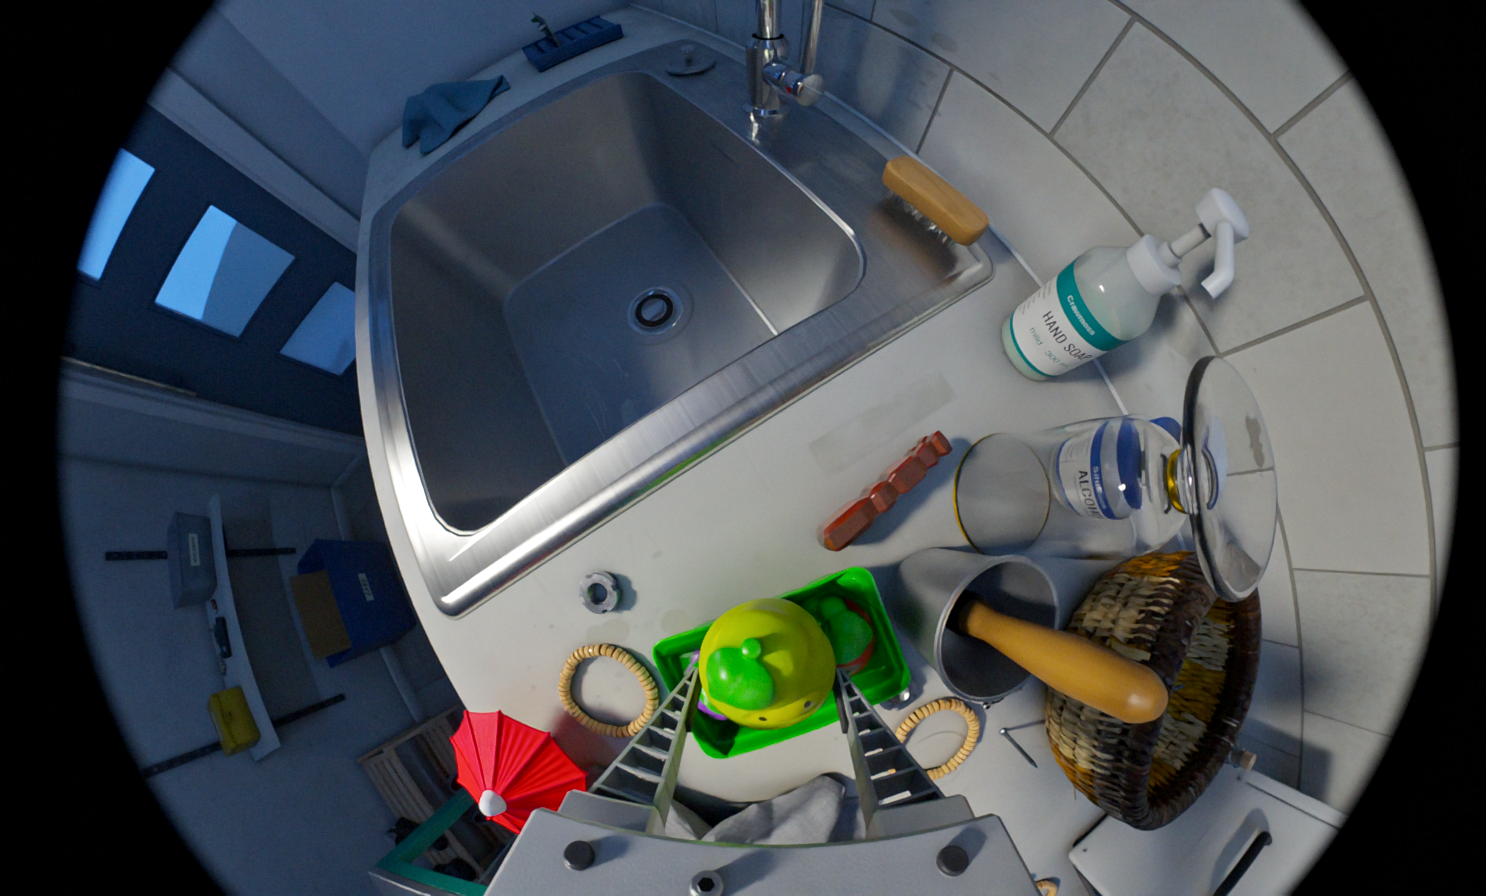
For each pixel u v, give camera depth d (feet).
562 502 0.680
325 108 0.677
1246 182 0.197
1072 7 0.240
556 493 0.684
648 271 1.708
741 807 0.552
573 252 1.748
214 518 1.205
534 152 1.139
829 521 0.626
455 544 0.661
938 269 0.776
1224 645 0.387
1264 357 0.298
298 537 2.547
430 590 0.633
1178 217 0.351
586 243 1.758
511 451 1.171
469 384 1.099
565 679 0.595
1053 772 0.537
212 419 1.302
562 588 0.655
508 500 1.001
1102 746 0.348
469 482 0.869
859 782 0.254
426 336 0.944
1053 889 0.405
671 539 0.675
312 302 1.775
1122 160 0.386
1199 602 0.326
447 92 0.901
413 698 2.996
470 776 0.406
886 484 0.609
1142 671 0.173
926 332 0.751
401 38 0.686
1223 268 0.190
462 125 1.001
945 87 0.608
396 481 0.683
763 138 0.871
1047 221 0.646
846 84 0.842
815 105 0.923
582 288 1.698
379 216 0.897
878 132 0.894
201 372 1.067
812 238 0.948
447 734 2.660
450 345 1.074
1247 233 0.185
